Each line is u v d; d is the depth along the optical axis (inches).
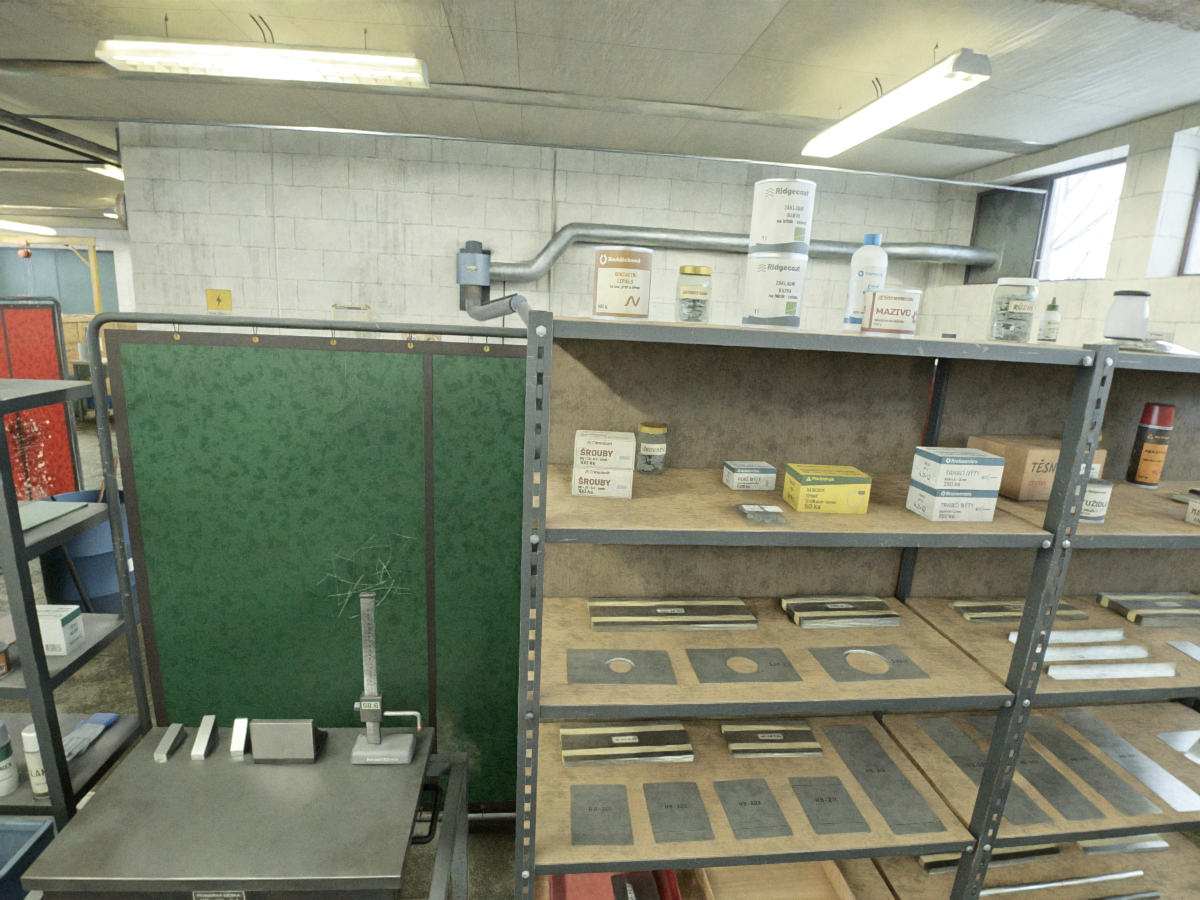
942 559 60.46
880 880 60.23
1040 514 46.57
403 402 66.17
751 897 57.70
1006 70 121.48
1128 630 55.56
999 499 50.24
